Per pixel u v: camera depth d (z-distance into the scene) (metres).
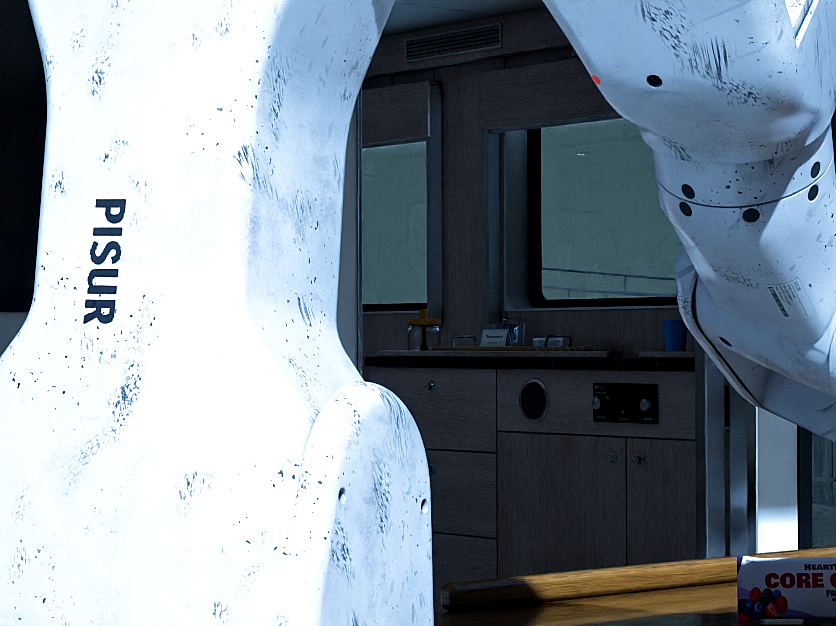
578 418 5.837
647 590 1.652
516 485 6.031
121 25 0.986
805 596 1.434
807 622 1.435
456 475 6.233
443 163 7.074
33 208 9.197
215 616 0.921
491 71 6.794
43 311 0.983
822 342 1.070
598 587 1.616
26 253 9.242
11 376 0.985
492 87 6.790
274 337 0.955
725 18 0.917
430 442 6.326
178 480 0.938
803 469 4.160
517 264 6.856
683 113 0.960
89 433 0.962
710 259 1.051
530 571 5.983
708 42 0.927
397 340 7.256
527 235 6.885
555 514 5.905
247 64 0.956
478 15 6.702
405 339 7.222
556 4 0.943
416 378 6.379
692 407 5.509
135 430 0.952
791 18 0.946
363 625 0.932
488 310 6.815
